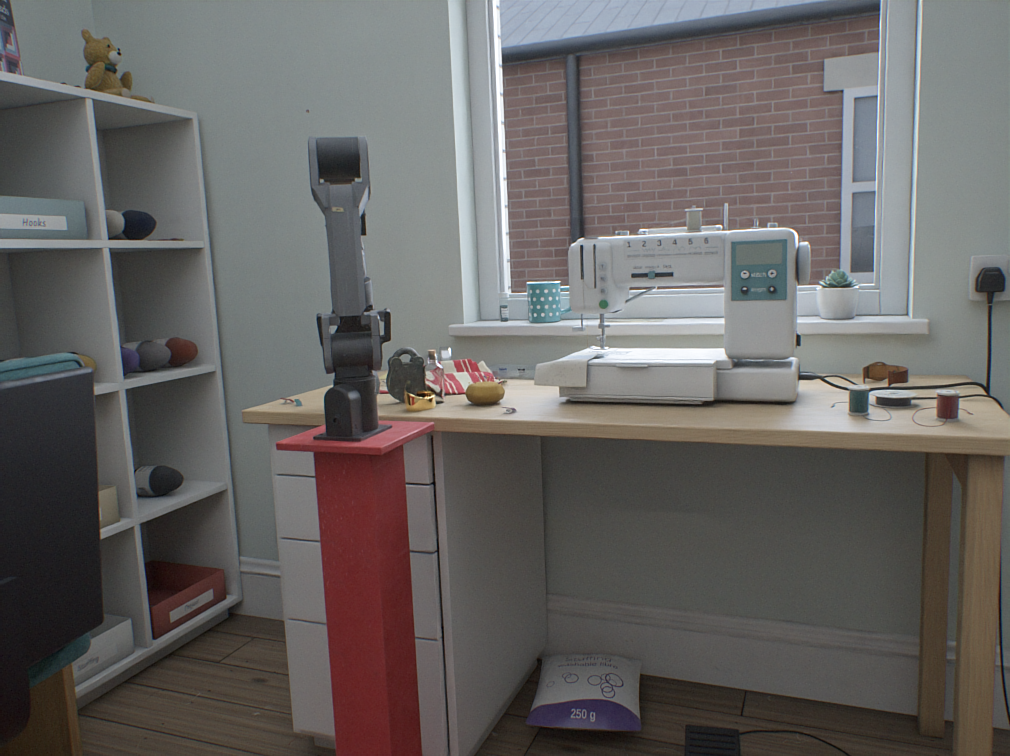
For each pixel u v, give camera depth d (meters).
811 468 1.776
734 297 1.395
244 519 2.379
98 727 1.841
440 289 2.037
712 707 1.816
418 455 1.468
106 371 1.976
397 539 1.264
